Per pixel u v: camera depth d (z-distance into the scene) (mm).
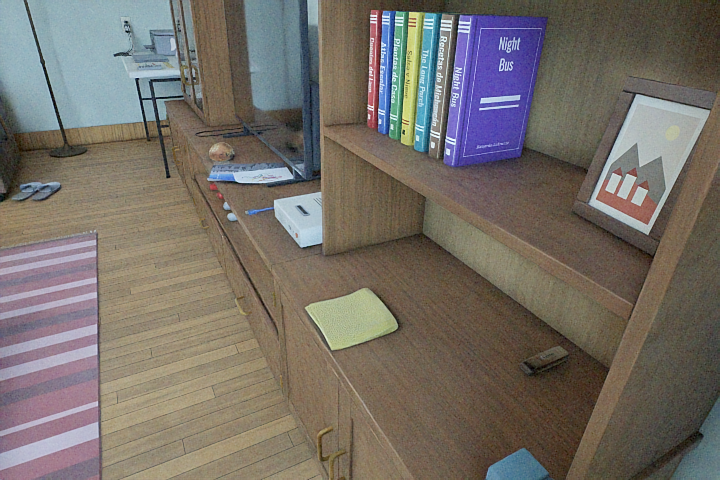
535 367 790
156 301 1889
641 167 520
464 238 1119
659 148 501
